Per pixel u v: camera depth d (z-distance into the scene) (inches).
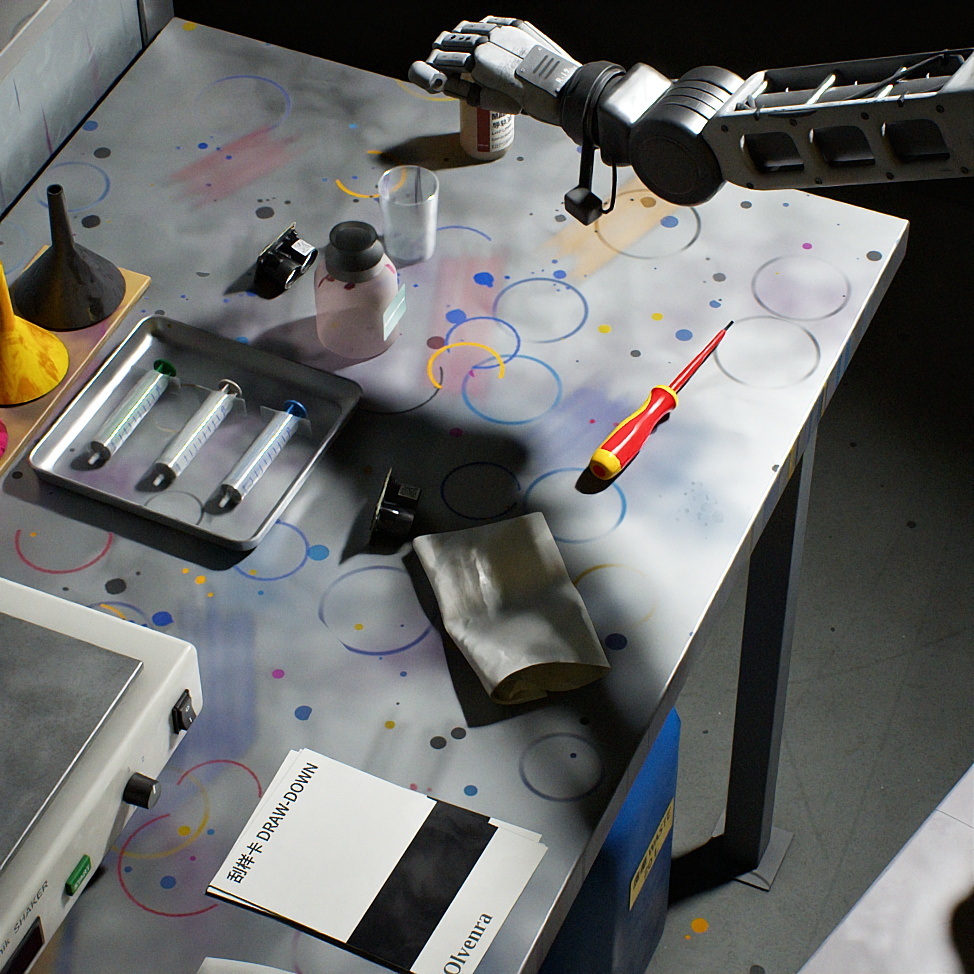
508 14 157.66
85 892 75.74
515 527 84.03
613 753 78.80
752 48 155.42
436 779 78.22
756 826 115.86
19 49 72.14
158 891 75.74
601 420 87.68
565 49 155.50
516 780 78.18
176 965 74.15
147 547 84.19
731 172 80.28
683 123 80.24
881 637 126.61
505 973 73.91
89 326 90.26
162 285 92.01
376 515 83.20
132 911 75.32
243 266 92.61
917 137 75.99
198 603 82.67
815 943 115.56
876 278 92.00
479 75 83.77
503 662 79.57
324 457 86.67
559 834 76.92
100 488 85.68
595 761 78.61
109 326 90.25
